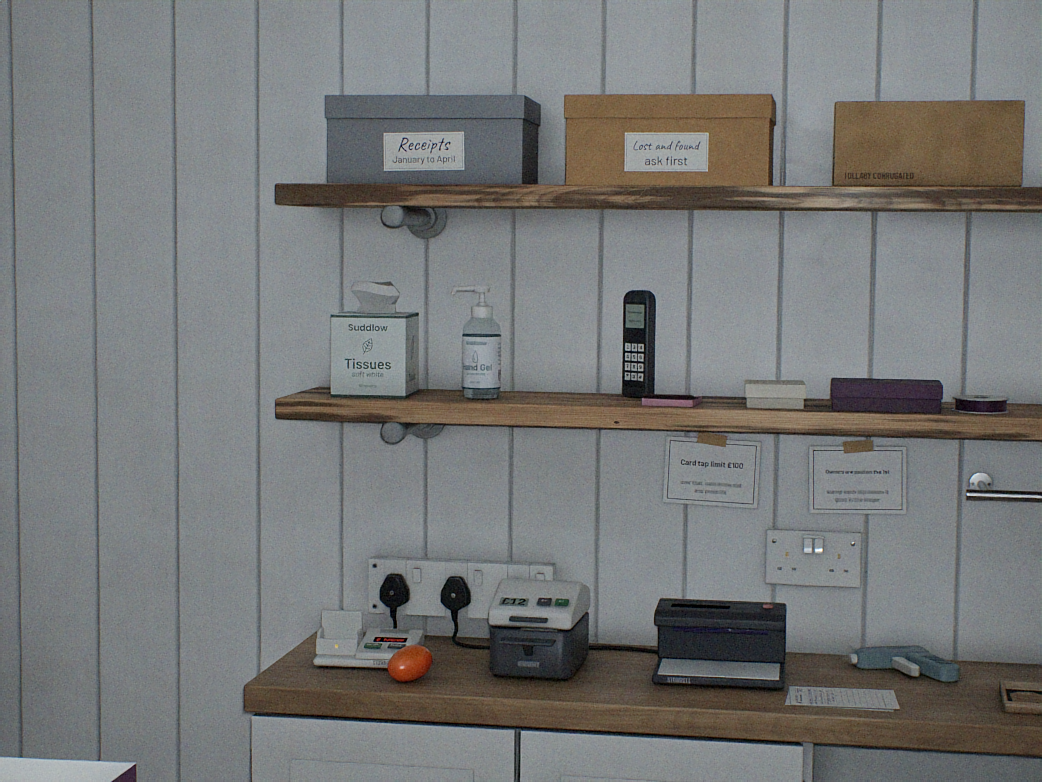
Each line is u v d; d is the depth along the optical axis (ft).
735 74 9.195
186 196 9.733
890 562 9.273
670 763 8.279
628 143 8.623
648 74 9.268
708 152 8.565
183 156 9.717
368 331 8.995
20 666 10.142
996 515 9.165
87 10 9.737
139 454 9.902
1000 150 8.343
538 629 8.954
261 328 9.726
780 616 8.635
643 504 9.461
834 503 9.282
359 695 8.500
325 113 8.832
